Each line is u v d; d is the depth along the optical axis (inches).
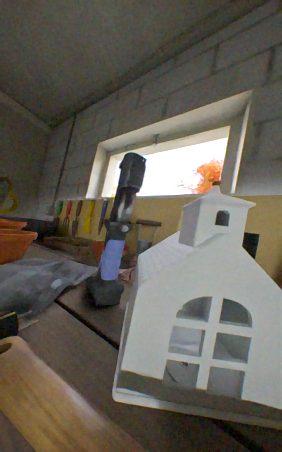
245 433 3.19
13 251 11.84
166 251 5.33
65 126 46.47
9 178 43.17
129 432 2.97
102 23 23.28
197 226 4.12
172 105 25.07
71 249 18.76
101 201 30.07
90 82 33.24
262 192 16.42
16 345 3.54
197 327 3.57
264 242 15.08
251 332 3.52
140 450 2.16
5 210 41.42
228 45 21.32
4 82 35.90
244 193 17.34
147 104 28.34
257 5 19.69
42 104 41.40
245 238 10.68
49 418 2.36
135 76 30.75
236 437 3.20
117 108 33.30
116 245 7.97
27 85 35.95
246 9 20.14
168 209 21.58
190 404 3.47
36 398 2.59
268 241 14.92
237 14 20.68
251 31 19.86
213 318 3.57
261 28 19.23
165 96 26.22
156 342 3.58
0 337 3.95
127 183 7.65
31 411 2.42
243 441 3.14
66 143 44.24
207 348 3.53
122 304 7.90
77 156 39.53
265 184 16.38
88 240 28.30
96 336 5.42
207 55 22.93
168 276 3.66
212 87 21.63
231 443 3.00
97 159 35.82
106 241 8.57
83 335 5.39
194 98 22.97
